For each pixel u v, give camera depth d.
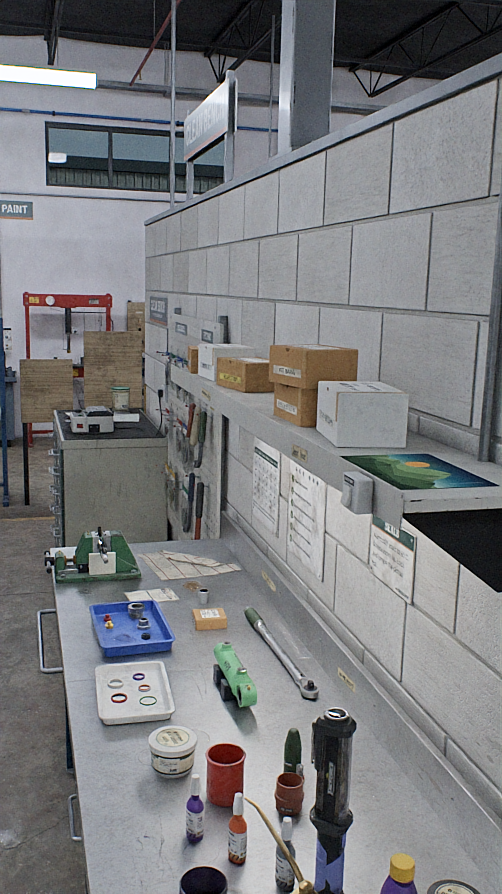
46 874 2.569
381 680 1.857
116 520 4.348
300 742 1.619
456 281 1.492
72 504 4.268
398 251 1.715
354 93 9.946
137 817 1.493
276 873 1.327
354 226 1.936
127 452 4.293
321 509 2.188
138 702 1.894
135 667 2.040
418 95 1.599
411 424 1.681
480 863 1.375
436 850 1.426
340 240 2.024
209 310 3.443
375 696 1.775
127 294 9.684
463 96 1.451
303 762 1.679
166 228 4.385
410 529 1.698
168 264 4.350
